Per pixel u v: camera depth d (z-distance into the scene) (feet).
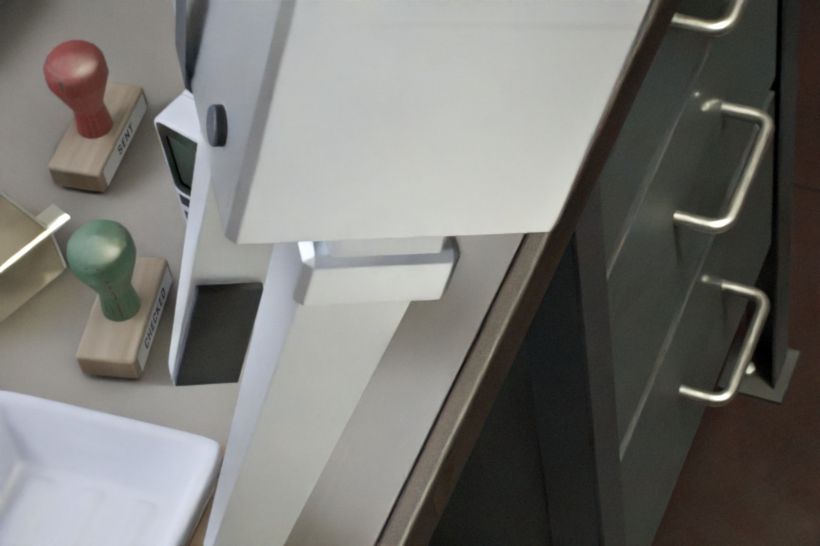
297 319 1.075
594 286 3.891
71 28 3.574
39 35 3.573
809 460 6.010
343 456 2.965
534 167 0.978
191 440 2.815
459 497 4.785
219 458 2.798
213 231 1.291
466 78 0.916
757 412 6.132
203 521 2.782
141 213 3.294
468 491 4.746
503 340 3.069
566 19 0.900
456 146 0.952
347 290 1.029
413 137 0.940
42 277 3.205
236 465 1.225
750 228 5.283
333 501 2.920
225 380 1.413
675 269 4.583
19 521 2.863
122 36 3.547
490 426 4.484
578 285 3.800
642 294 4.345
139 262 3.159
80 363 3.072
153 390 3.077
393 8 0.870
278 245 1.093
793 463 6.010
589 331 3.938
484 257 3.157
